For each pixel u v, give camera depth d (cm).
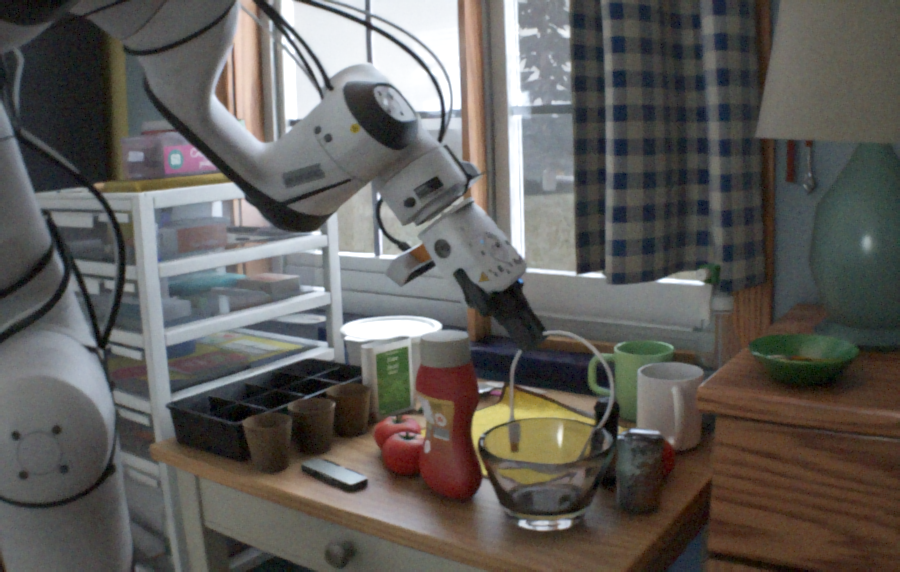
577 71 116.6
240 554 133.6
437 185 90.8
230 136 81.0
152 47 68.7
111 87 196.2
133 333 117.6
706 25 100.8
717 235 104.5
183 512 112.9
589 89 118.3
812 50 79.3
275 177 85.0
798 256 111.0
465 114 138.9
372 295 166.4
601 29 118.9
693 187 118.1
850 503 70.5
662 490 91.6
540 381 138.2
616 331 134.4
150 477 120.6
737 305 115.3
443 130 93.8
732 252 103.8
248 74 172.3
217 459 105.4
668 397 100.8
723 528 78.2
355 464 103.3
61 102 183.6
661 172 111.6
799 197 109.7
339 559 91.6
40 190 181.2
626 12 105.9
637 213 110.3
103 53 196.7
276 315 134.8
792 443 73.2
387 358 118.3
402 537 85.7
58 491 51.3
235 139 81.7
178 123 77.2
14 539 56.4
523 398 122.7
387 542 90.8
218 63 72.8
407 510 89.8
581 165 119.1
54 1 53.5
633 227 110.3
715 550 79.0
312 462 101.9
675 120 114.0
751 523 76.5
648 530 82.3
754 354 76.6
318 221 88.7
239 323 128.5
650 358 111.8
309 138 83.8
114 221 67.5
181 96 74.2
